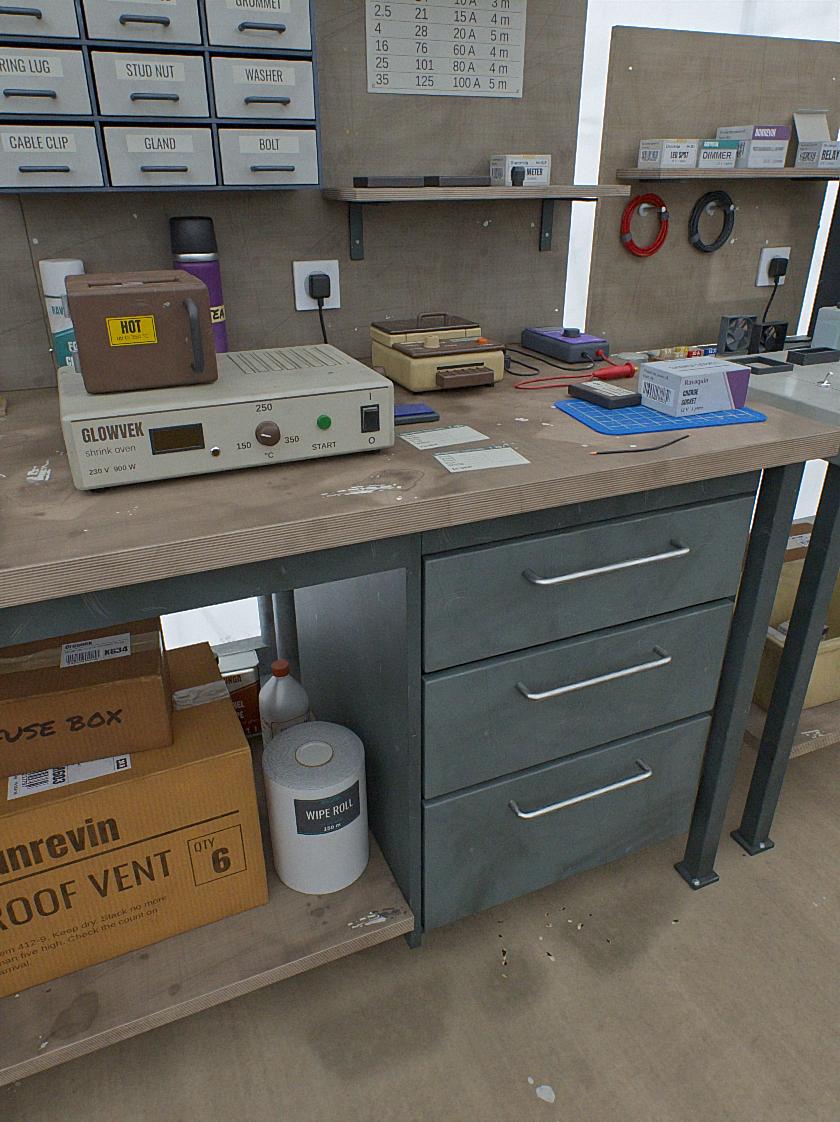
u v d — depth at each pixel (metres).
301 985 1.301
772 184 1.740
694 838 1.455
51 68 1.019
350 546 0.882
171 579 0.812
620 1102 1.135
